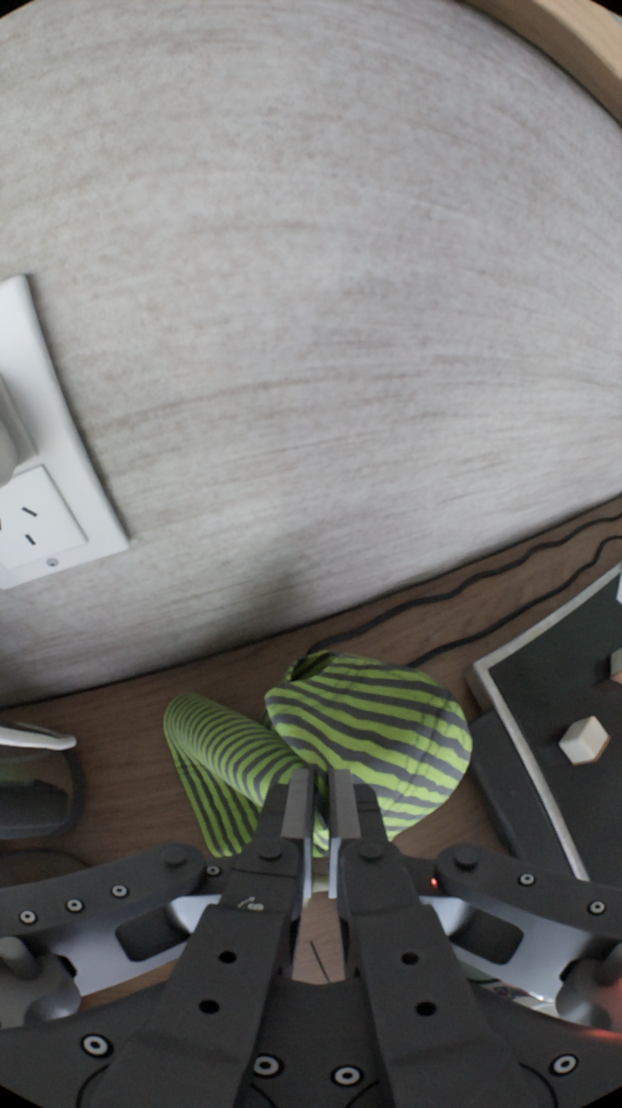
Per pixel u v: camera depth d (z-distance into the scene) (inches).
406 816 4.57
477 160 2.25
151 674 10.38
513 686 9.31
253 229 2.73
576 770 7.52
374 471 7.01
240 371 4.23
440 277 3.87
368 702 4.99
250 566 8.01
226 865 2.03
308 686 5.34
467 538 11.92
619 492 18.05
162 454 4.77
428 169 2.40
